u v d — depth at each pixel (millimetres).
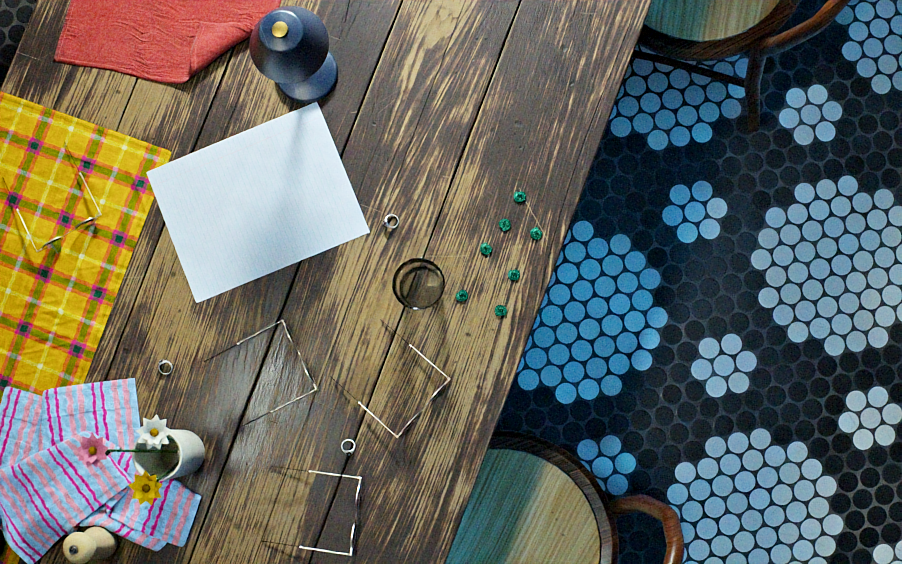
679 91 2832
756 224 2804
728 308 2790
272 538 2021
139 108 2084
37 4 2104
